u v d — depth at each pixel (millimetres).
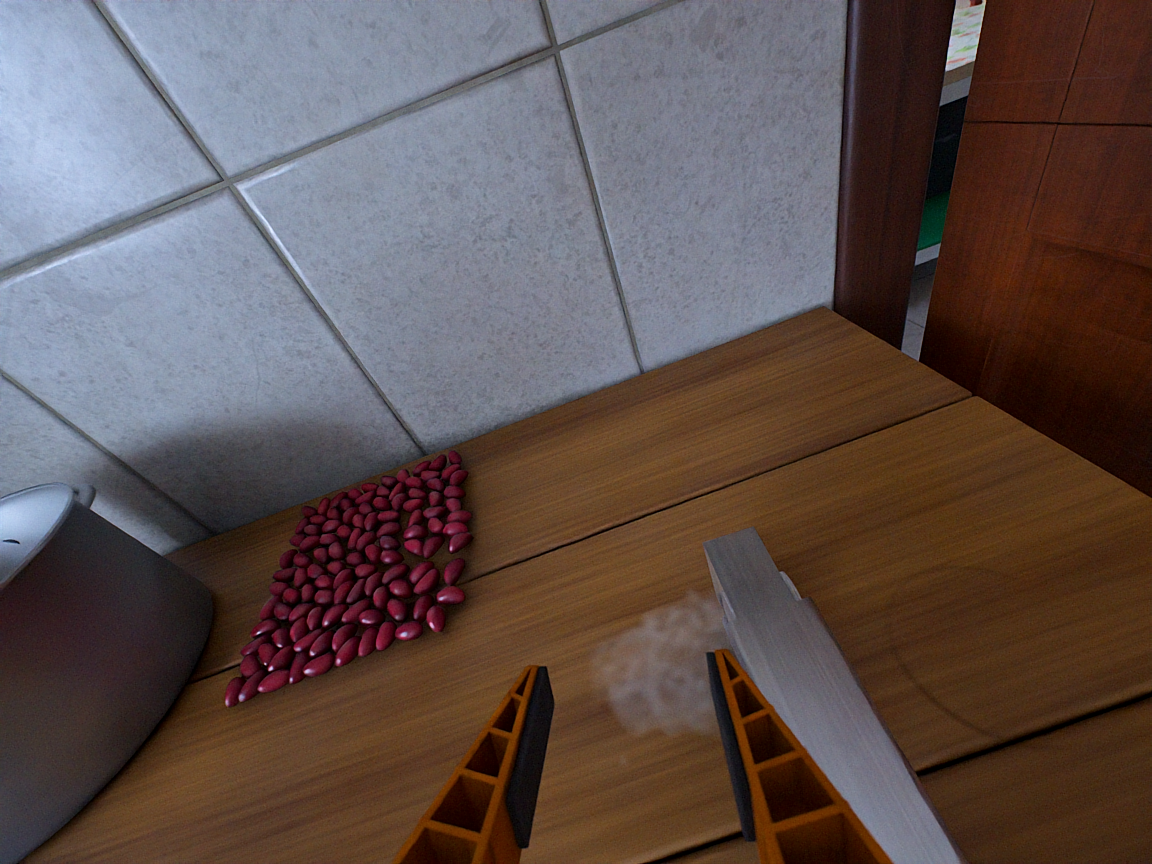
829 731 124
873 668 174
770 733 86
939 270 360
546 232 307
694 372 352
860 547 210
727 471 268
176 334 300
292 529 358
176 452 349
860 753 119
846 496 232
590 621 223
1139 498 190
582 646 215
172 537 394
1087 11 225
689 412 318
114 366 304
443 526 293
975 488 214
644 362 382
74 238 261
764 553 170
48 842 223
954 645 171
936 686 164
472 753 88
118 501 364
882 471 236
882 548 207
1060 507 197
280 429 354
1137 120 223
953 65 1179
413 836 74
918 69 286
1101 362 278
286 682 244
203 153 250
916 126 306
